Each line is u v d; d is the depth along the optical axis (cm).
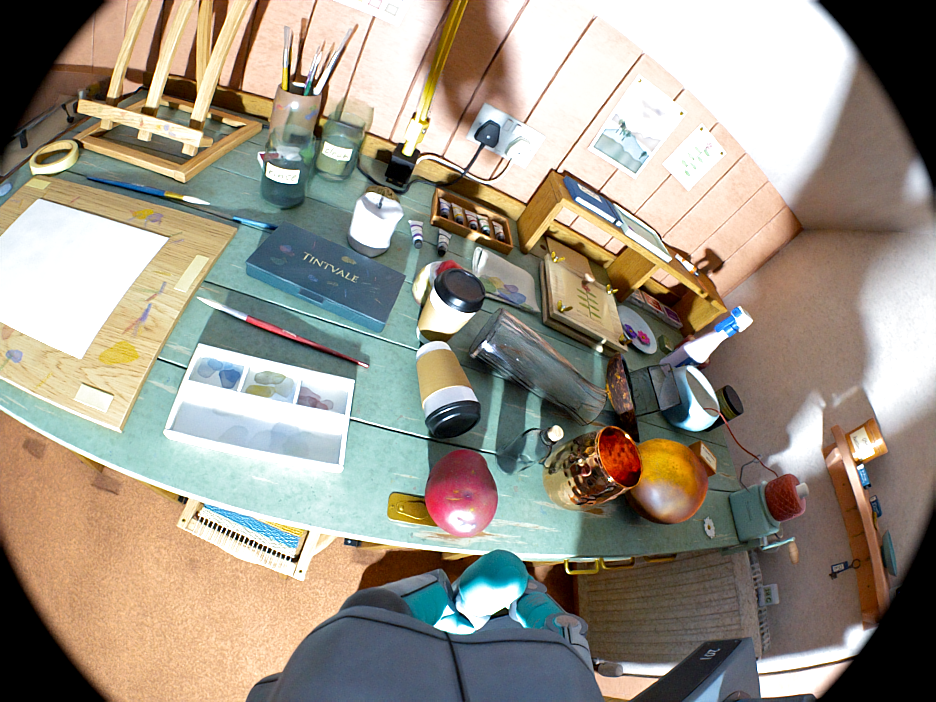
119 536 63.6
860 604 34.7
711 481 61.7
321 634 5.6
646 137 64.6
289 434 32.3
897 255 46.7
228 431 29.5
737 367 89.3
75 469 64.5
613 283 87.0
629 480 37.8
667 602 74.2
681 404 59.8
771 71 37.9
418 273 51.3
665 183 72.8
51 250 26.2
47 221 27.1
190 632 60.3
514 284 64.4
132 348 27.9
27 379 19.8
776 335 79.3
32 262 24.1
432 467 38.1
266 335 37.5
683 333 94.0
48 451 61.2
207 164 46.7
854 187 47.4
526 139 66.9
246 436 30.1
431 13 48.6
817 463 59.2
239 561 77.8
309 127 55.8
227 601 70.1
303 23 48.4
